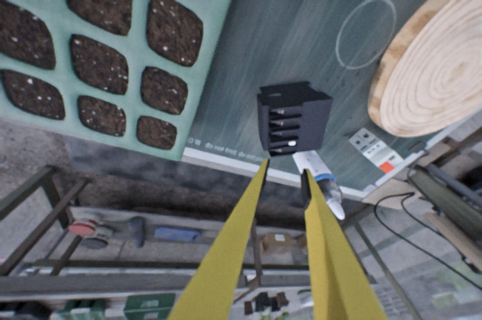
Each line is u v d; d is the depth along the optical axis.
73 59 0.164
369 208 2.112
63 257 1.350
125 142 0.225
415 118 0.294
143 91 0.190
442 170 0.512
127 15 0.148
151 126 0.217
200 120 0.282
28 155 1.166
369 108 0.299
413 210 0.672
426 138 0.372
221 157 0.345
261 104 0.210
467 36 0.216
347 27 0.221
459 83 0.259
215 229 1.661
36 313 0.839
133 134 0.219
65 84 0.173
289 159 0.366
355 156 0.384
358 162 0.399
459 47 0.224
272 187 1.703
